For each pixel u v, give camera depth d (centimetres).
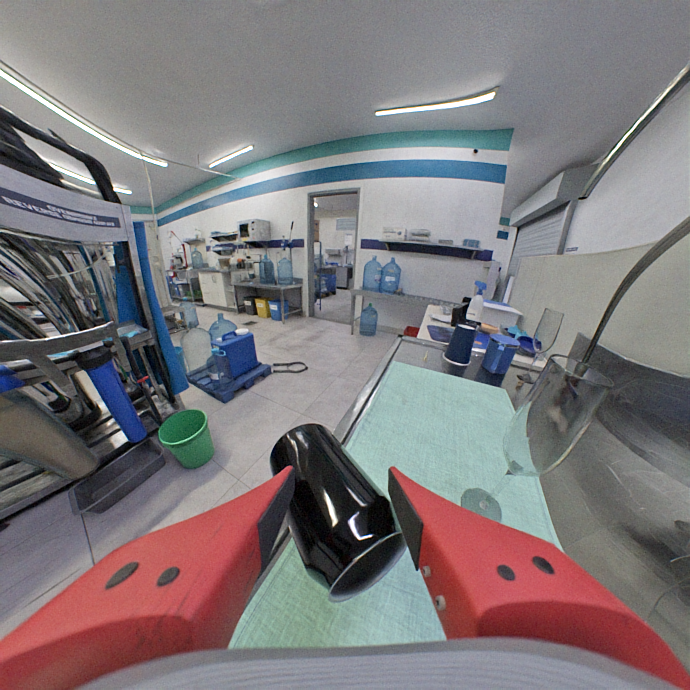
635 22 107.2
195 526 5.5
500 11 95.5
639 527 18.6
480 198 197.1
